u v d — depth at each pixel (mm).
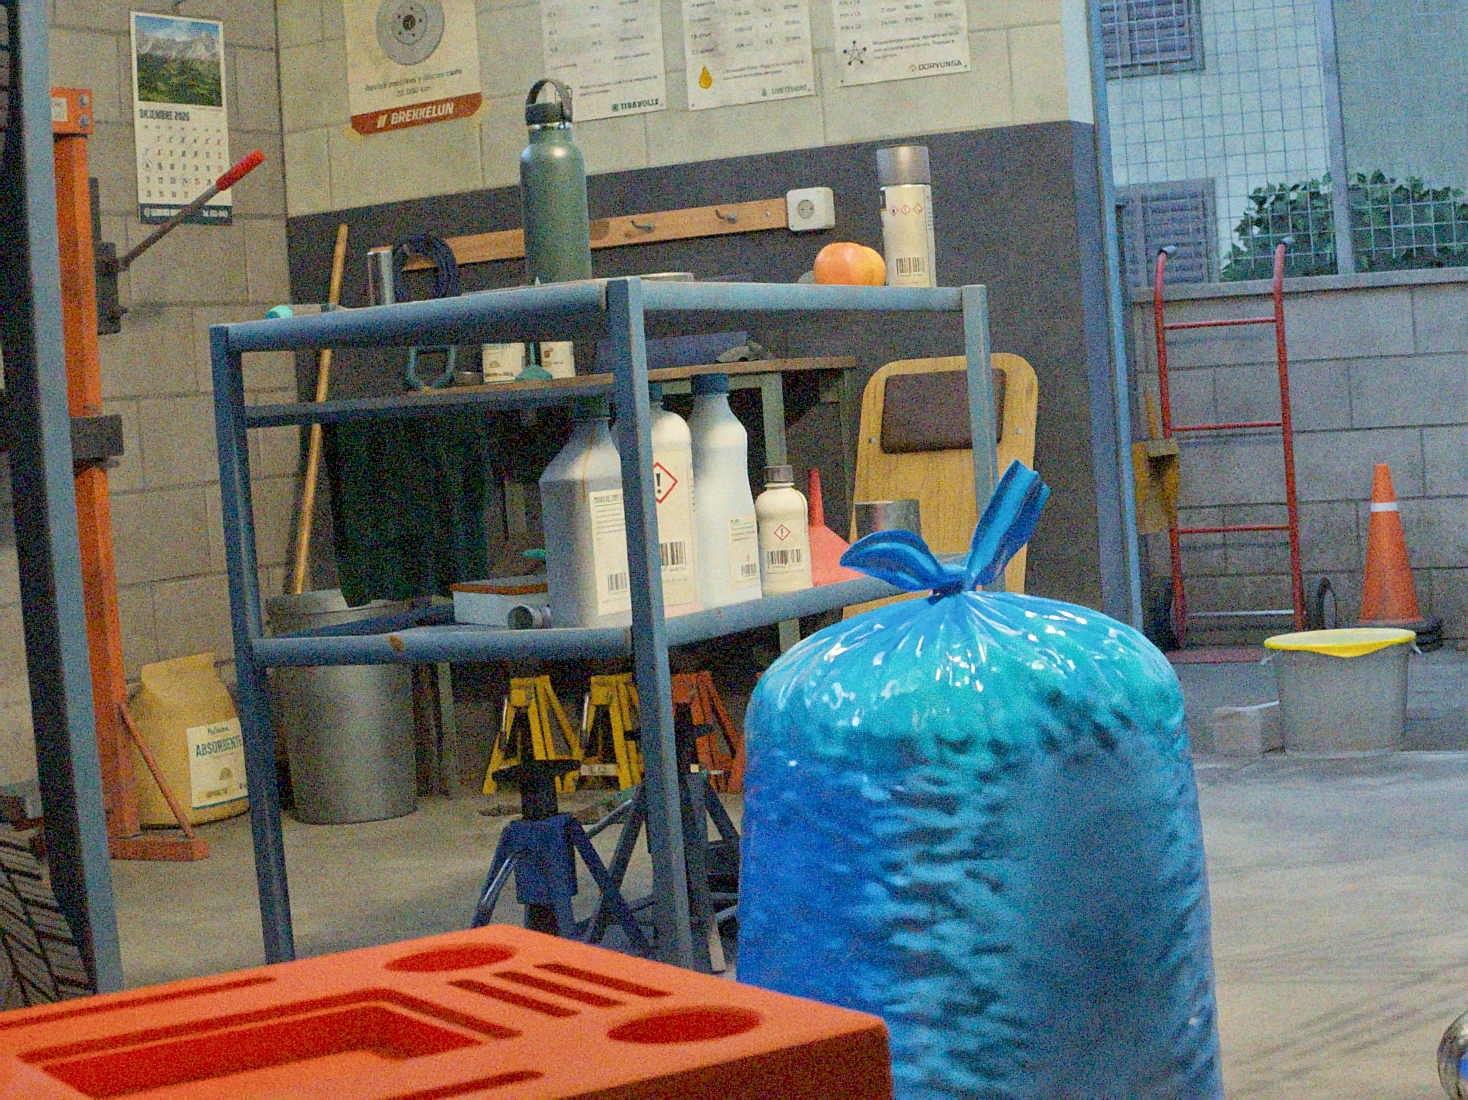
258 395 5956
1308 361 7504
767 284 2836
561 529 2619
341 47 5930
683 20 5559
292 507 6073
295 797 5417
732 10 5510
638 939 2880
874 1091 1166
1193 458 7679
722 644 5714
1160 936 2522
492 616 2923
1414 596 7249
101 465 4976
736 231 5552
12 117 1760
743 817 2573
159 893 4636
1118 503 5441
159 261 5630
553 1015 1245
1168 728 2547
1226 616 7556
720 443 2871
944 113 5351
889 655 2454
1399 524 7241
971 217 5357
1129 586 5469
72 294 4942
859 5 5391
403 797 5405
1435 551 7419
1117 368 5423
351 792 5336
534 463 5850
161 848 5009
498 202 5806
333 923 4248
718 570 2873
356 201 5962
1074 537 5356
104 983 1832
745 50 5509
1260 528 7430
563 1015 1236
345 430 3005
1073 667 2483
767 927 2518
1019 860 2426
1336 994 3288
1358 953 3512
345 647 2698
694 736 3058
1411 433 7406
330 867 4815
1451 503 7382
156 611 5624
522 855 2795
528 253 2885
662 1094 1101
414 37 5843
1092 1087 2475
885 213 3273
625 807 3127
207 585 5785
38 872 1783
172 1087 1222
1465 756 5205
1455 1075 2654
